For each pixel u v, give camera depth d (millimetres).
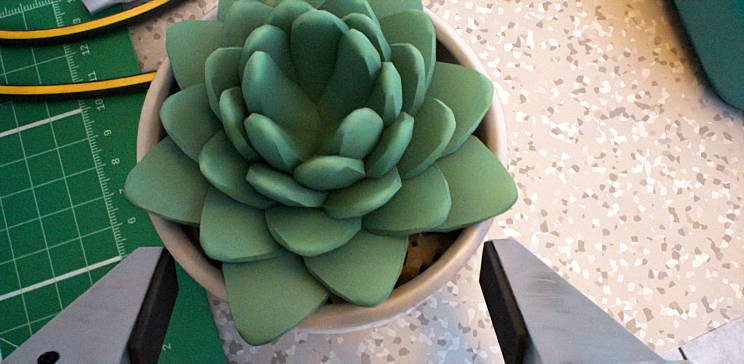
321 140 128
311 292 130
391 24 135
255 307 127
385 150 116
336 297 152
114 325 126
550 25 226
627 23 228
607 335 127
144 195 129
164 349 192
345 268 127
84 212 201
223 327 197
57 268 197
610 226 210
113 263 198
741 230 211
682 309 204
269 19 124
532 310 133
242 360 195
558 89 221
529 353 127
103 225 200
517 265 146
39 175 204
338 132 110
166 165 132
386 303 136
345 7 129
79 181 204
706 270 207
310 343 197
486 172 134
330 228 123
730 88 210
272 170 119
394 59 126
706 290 206
